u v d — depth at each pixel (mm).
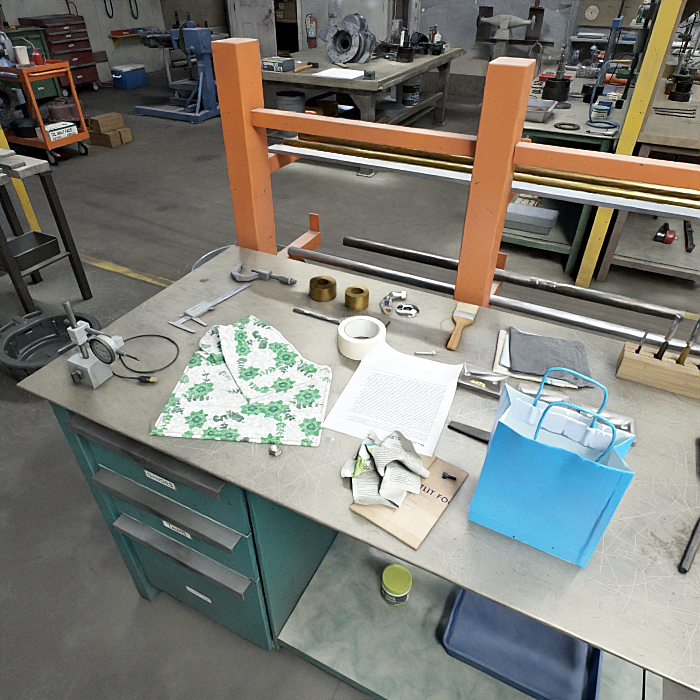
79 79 7564
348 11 7623
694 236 3387
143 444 1032
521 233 3406
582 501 684
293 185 4627
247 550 1097
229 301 1343
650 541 792
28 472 2018
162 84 8380
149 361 1140
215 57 1314
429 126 6327
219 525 1092
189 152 5407
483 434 957
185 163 5112
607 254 3144
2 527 1822
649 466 910
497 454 720
